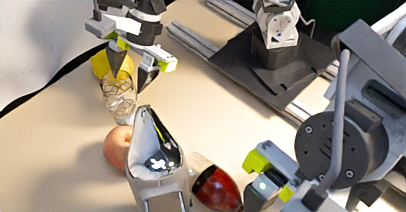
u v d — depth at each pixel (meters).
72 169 0.823
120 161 0.772
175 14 1.081
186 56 0.993
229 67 0.920
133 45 0.781
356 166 0.301
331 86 0.350
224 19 1.065
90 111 0.905
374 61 0.314
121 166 0.782
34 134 0.874
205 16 1.073
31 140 0.865
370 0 2.056
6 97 0.910
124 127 0.787
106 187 0.798
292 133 0.857
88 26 0.673
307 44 0.954
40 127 0.884
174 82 0.947
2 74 0.870
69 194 0.792
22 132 0.878
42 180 0.811
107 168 0.822
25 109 0.913
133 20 0.761
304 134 0.325
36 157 0.841
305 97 0.911
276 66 0.890
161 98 0.920
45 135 0.872
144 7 0.749
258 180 0.438
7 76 0.880
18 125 0.888
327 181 0.267
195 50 0.987
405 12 0.341
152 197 0.574
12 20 0.808
